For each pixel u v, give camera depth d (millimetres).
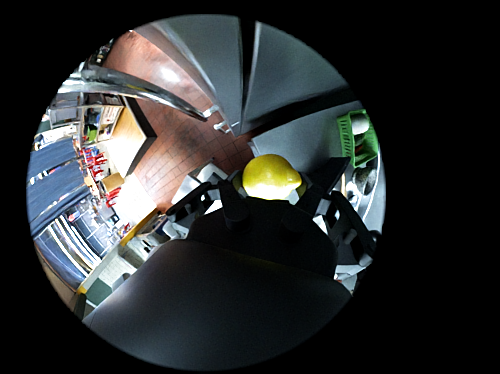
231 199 57
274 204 51
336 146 151
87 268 1062
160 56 504
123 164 1536
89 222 2930
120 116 1013
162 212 2212
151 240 1223
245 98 117
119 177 2044
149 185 1924
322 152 202
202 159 1295
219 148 1152
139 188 2114
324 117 131
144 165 1696
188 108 131
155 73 717
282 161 77
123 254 1190
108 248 3361
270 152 300
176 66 634
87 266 1130
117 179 1987
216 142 1125
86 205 3626
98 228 3278
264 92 95
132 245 1414
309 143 217
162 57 520
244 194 1115
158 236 1967
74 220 2136
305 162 257
